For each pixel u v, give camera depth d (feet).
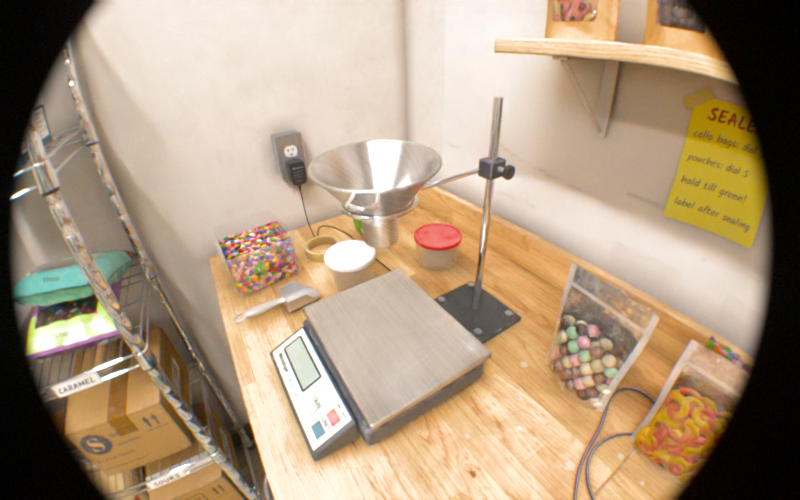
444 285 2.407
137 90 2.151
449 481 1.316
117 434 2.051
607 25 1.282
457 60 2.591
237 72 2.461
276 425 1.564
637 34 1.462
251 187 2.916
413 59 3.052
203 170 2.642
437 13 2.589
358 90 3.043
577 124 1.930
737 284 1.395
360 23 2.776
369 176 1.472
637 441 1.308
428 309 1.863
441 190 3.170
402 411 1.381
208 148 2.591
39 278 1.563
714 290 1.512
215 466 2.791
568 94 1.913
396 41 3.017
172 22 2.080
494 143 1.559
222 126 2.576
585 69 1.768
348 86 2.977
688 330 1.577
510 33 2.099
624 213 1.851
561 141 2.063
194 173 2.614
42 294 1.565
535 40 1.366
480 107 2.557
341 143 3.186
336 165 1.404
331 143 3.133
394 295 1.978
